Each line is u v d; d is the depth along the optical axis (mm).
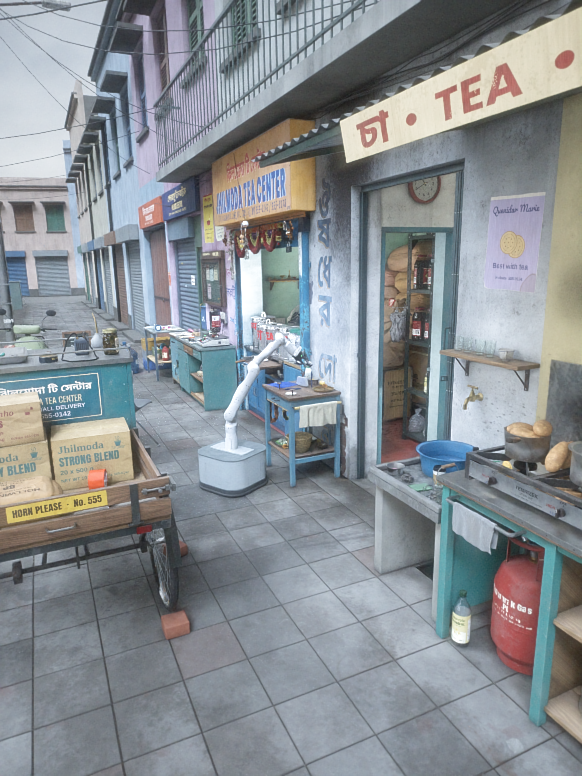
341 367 4408
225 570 3217
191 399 7256
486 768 1941
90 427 2580
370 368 4361
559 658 2103
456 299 3231
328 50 3269
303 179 4405
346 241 4118
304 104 4125
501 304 2809
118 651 2561
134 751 2034
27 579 3163
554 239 2481
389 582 3066
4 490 2113
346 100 3773
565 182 2399
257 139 4873
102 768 1970
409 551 3203
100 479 2391
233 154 5466
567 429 2526
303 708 2216
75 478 2459
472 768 1942
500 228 2757
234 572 3194
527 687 2302
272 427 5961
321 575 3149
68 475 2445
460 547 2562
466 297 3033
